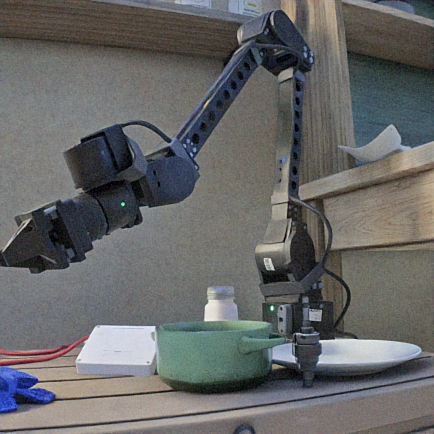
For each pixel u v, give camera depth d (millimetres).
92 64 1127
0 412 437
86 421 420
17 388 481
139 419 433
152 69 1180
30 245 516
